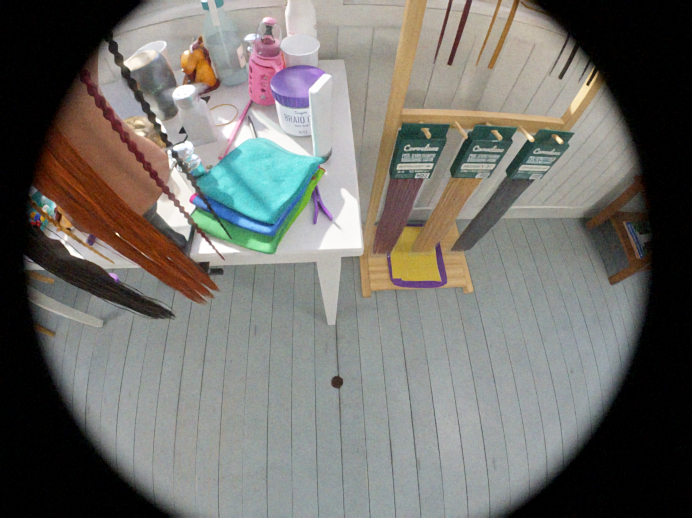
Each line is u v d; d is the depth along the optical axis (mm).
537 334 1052
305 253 390
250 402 939
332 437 895
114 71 582
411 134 557
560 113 758
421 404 944
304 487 823
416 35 410
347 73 659
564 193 1140
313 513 786
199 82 529
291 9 433
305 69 444
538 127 581
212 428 896
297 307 1096
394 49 607
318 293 1123
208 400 937
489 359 1012
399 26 562
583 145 874
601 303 1107
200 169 390
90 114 175
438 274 1094
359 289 1133
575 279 1160
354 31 568
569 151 905
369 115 776
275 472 841
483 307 1104
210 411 921
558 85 671
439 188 1094
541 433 885
